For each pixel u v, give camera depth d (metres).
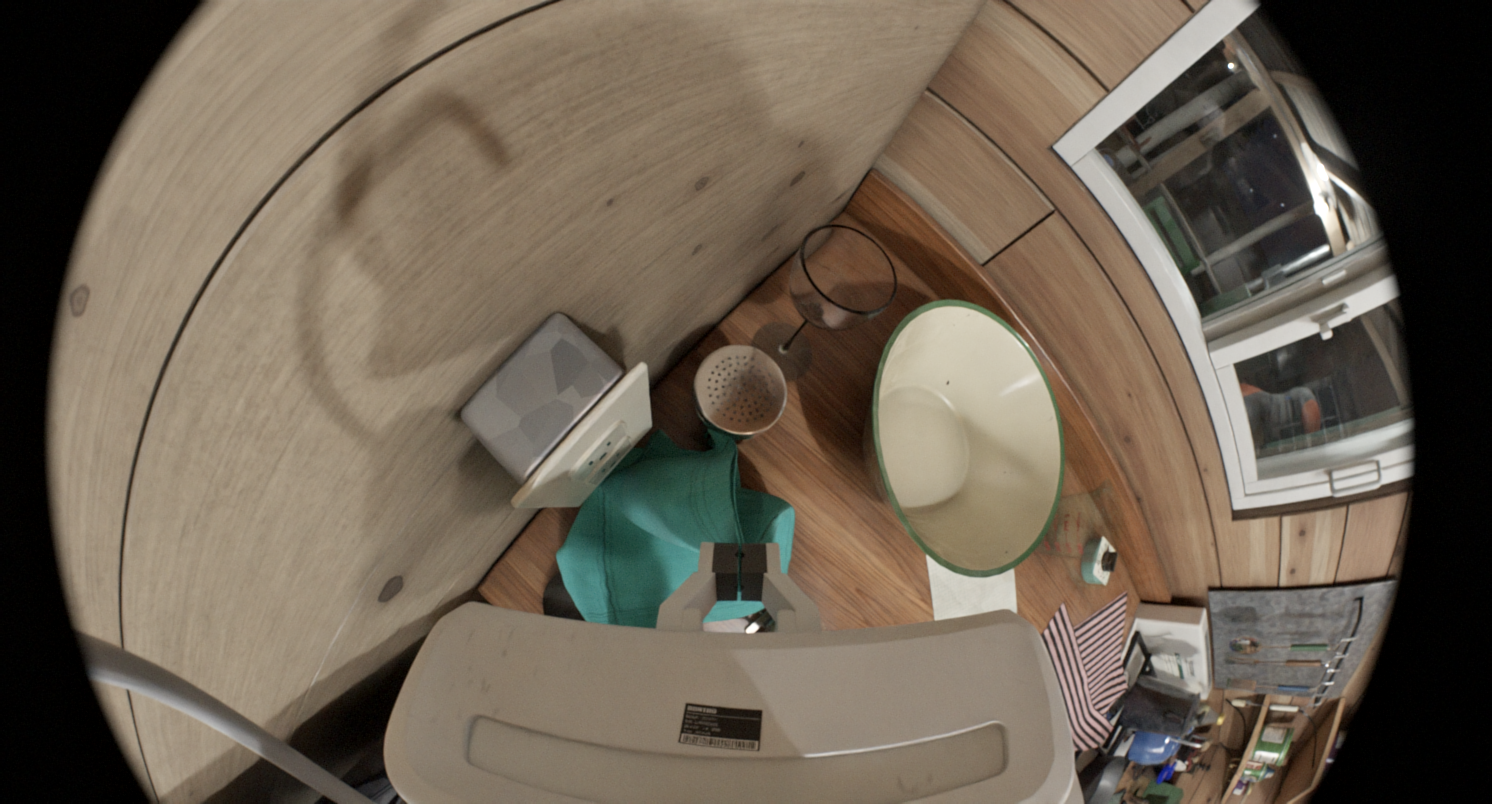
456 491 0.171
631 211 0.132
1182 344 0.238
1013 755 0.061
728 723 0.081
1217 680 0.311
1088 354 0.354
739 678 0.092
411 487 0.129
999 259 0.370
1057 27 0.118
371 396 0.082
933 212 0.389
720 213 0.198
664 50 0.072
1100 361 0.344
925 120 0.297
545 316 0.140
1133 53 0.082
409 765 0.051
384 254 0.058
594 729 0.077
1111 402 0.364
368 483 0.100
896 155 0.359
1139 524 0.405
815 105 0.162
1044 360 0.399
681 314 0.288
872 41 0.131
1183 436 0.281
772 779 0.069
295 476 0.065
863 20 0.108
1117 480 0.405
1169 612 0.396
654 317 0.246
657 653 0.098
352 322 0.061
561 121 0.072
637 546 0.328
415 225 0.061
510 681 0.086
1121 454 0.394
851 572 0.383
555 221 0.103
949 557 0.298
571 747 0.074
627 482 0.294
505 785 0.059
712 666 0.095
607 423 0.150
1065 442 0.456
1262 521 0.180
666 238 0.173
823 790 0.066
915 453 0.414
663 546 0.326
